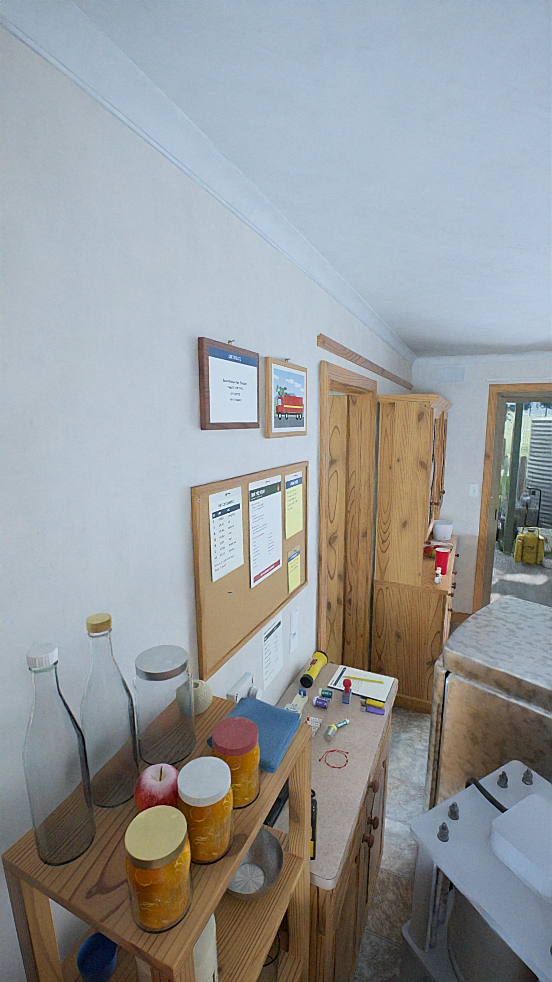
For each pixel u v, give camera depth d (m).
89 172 0.636
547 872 0.867
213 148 0.833
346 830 0.984
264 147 0.841
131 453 0.762
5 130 0.518
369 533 2.552
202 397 0.931
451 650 1.644
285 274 1.293
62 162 0.594
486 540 3.786
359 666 2.705
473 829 1.033
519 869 0.917
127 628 0.781
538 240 1.274
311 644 1.748
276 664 1.424
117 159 0.683
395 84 0.675
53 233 0.592
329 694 1.466
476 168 0.908
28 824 0.612
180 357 0.868
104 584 0.724
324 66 0.639
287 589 1.449
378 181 0.966
